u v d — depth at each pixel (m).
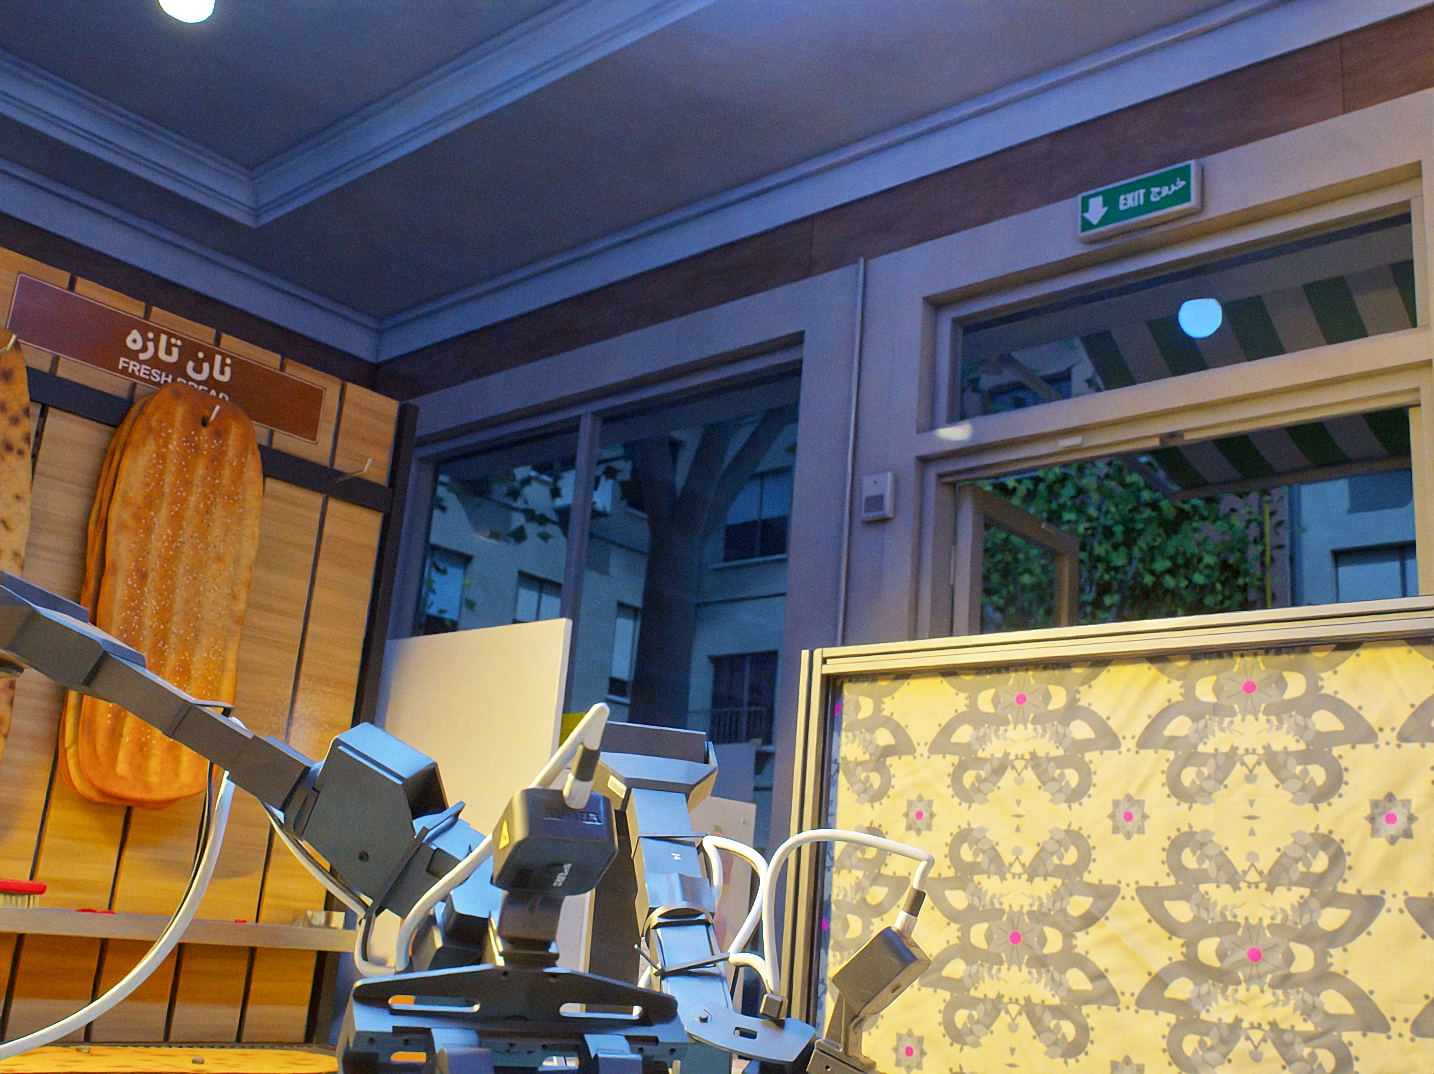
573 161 4.305
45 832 1.925
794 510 3.937
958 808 1.451
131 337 2.098
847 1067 0.803
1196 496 5.015
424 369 5.361
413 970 0.695
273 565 2.228
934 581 3.633
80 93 4.392
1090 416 3.384
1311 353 3.132
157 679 0.776
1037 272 3.636
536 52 3.931
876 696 1.554
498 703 2.174
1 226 4.578
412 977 0.613
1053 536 4.023
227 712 0.799
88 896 1.956
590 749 0.614
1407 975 1.140
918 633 3.605
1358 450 4.602
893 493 3.708
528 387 4.897
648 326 4.553
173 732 0.747
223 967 2.088
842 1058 0.805
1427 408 2.907
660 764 1.073
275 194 4.799
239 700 2.158
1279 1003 1.199
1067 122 3.633
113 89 4.383
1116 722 1.360
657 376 4.522
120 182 4.661
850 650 1.556
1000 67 3.681
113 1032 1.959
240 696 2.160
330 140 4.522
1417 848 1.159
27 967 1.886
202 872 0.747
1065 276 3.618
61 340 2.019
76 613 0.823
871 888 1.496
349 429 2.363
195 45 4.121
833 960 1.504
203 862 0.750
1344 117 3.145
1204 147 3.362
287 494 2.262
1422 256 3.023
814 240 4.151
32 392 1.973
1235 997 1.224
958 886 1.428
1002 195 3.729
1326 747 1.226
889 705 1.539
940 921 1.432
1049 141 3.671
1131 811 1.328
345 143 4.509
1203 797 1.286
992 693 1.458
